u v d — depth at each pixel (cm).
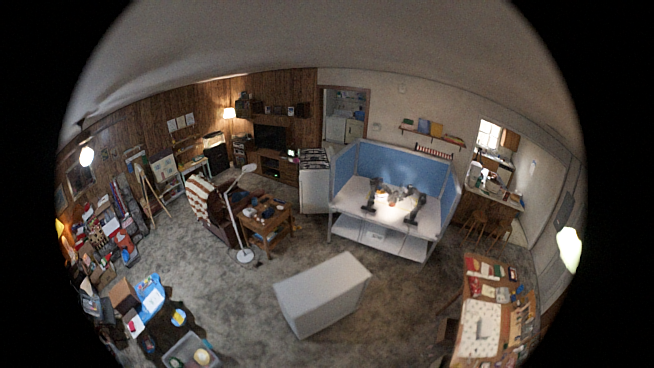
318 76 319.9
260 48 98.1
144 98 237.0
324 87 324.6
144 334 105.4
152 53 38.9
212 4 23.5
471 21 20.7
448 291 199.1
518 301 87.6
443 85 223.9
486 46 30.3
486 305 105.2
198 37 45.6
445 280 215.6
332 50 118.4
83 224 122.8
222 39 58.9
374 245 254.1
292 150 399.7
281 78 356.4
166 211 294.9
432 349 133.5
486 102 194.3
